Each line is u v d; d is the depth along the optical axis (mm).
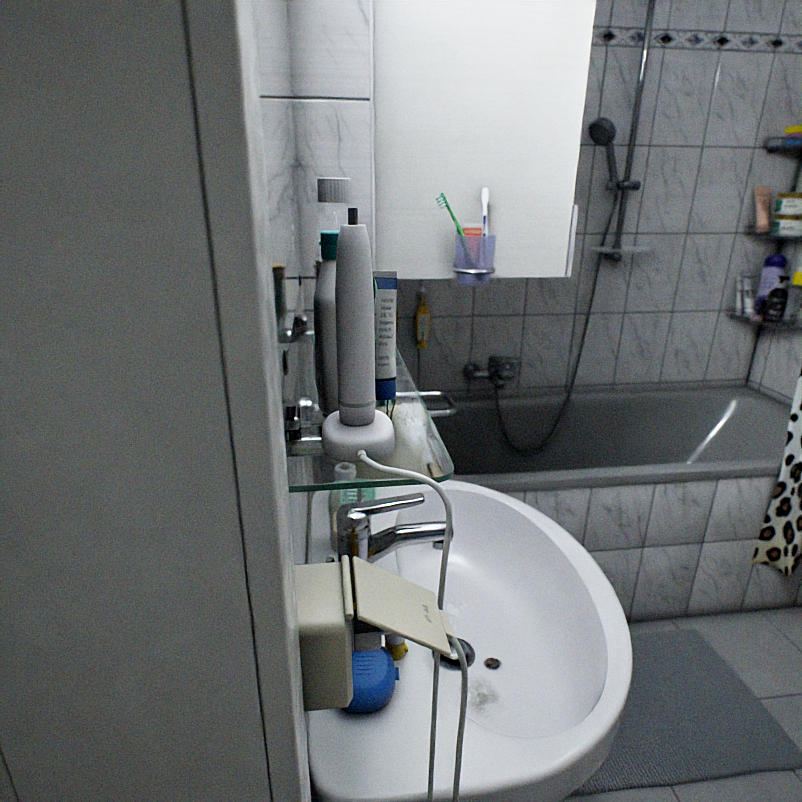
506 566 1001
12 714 258
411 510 1032
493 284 2136
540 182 1085
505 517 1009
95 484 223
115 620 247
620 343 2294
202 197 191
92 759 274
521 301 2175
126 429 217
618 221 2048
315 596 371
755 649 1806
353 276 396
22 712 258
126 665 257
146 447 220
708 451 2335
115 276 196
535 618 907
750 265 2246
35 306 196
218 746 282
